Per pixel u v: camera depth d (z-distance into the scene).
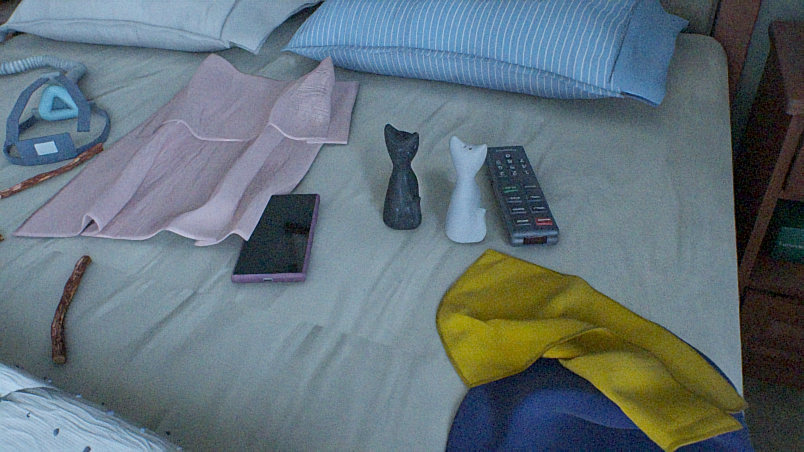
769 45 1.255
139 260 0.633
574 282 0.555
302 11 1.406
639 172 0.732
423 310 0.549
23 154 0.809
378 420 0.452
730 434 0.398
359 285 0.579
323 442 0.438
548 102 0.914
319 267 0.606
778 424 1.160
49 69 1.148
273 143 0.807
